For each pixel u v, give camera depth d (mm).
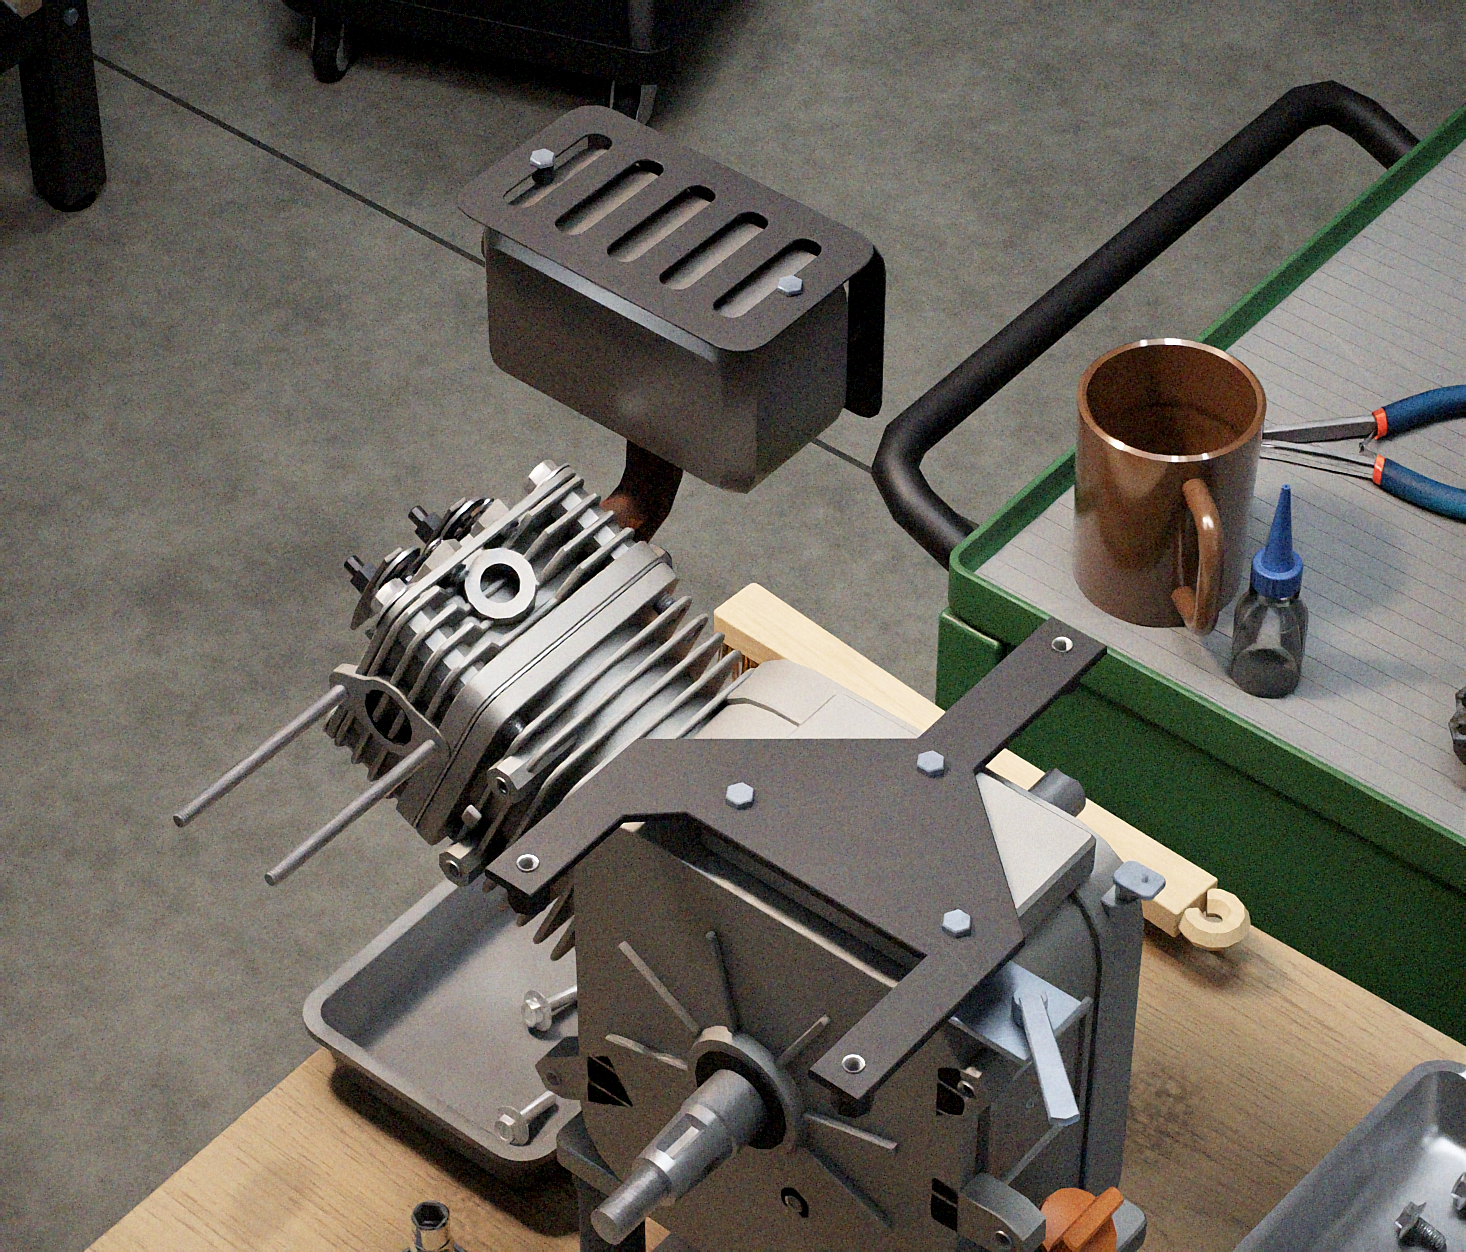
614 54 3510
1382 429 1972
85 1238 2735
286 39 3699
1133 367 1883
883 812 1417
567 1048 1548
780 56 3684
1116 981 1448
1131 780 1895
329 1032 1725
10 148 3582
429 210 3523
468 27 3543
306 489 3267
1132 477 1832
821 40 3701
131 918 2939
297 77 3658
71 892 2957
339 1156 1724
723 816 1415
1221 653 1873
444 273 3462
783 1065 1447
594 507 1516
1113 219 3518
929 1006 1354
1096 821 1816
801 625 1904
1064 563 1916
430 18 3551
